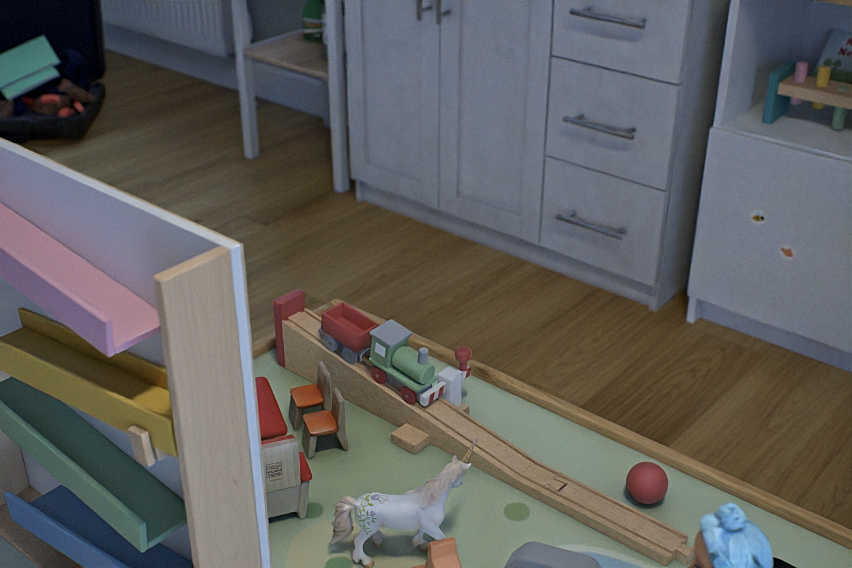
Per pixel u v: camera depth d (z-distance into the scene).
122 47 4.044
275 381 1.260
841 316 2.080
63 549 0.911
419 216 2.780
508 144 2.464
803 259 2.087
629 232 2.324
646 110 2.182
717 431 2.000
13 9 3.437
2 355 0.842
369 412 1.206
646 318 2.358
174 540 0.888
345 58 2.910
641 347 2.254
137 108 3.531
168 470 0.847
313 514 1.057
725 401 2.084
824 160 1.984
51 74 3.287
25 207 0.838
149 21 3.677
